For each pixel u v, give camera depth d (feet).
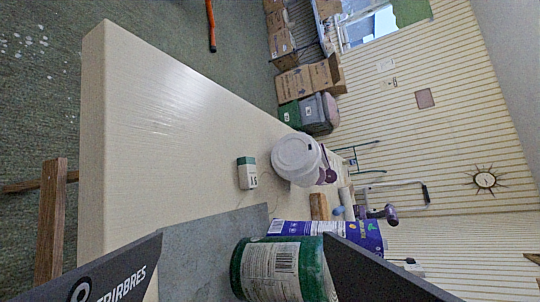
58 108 2.490
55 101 2.478
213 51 5.549
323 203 1.879
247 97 6.925
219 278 0.734
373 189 8.892
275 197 1.276
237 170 0.971
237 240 0.864
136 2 3.773
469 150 7.582
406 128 8.547
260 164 1.187
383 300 0.199
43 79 2.421
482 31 7.650
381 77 9.157
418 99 8.420
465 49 7.907
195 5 5.357
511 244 4.470
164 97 0.682
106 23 0.561
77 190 2.495
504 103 7.273
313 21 10.907
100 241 0.466
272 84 9.353
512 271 3.417
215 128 0.887
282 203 1.351
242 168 0.961
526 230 5.170
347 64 9.890
